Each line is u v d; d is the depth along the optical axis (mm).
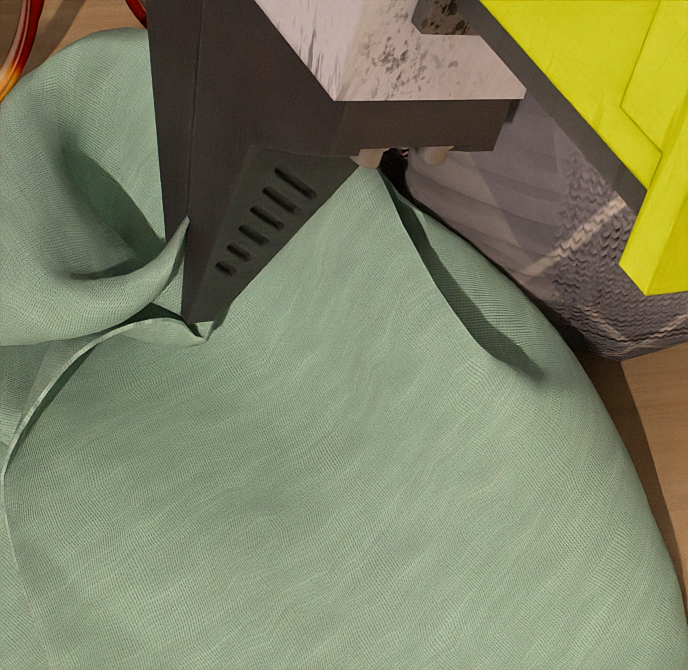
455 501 328
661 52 249
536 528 328
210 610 329
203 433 343
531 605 331
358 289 335
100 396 344
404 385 330
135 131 358
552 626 333
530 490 326
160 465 336
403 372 329
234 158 311
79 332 326
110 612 325
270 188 321
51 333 326
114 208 363
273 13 290
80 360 349
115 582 327
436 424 327
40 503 327
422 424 329
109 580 327
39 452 331
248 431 345
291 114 292
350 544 337
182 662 327
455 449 326
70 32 420
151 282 325
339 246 338
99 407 342
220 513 335
